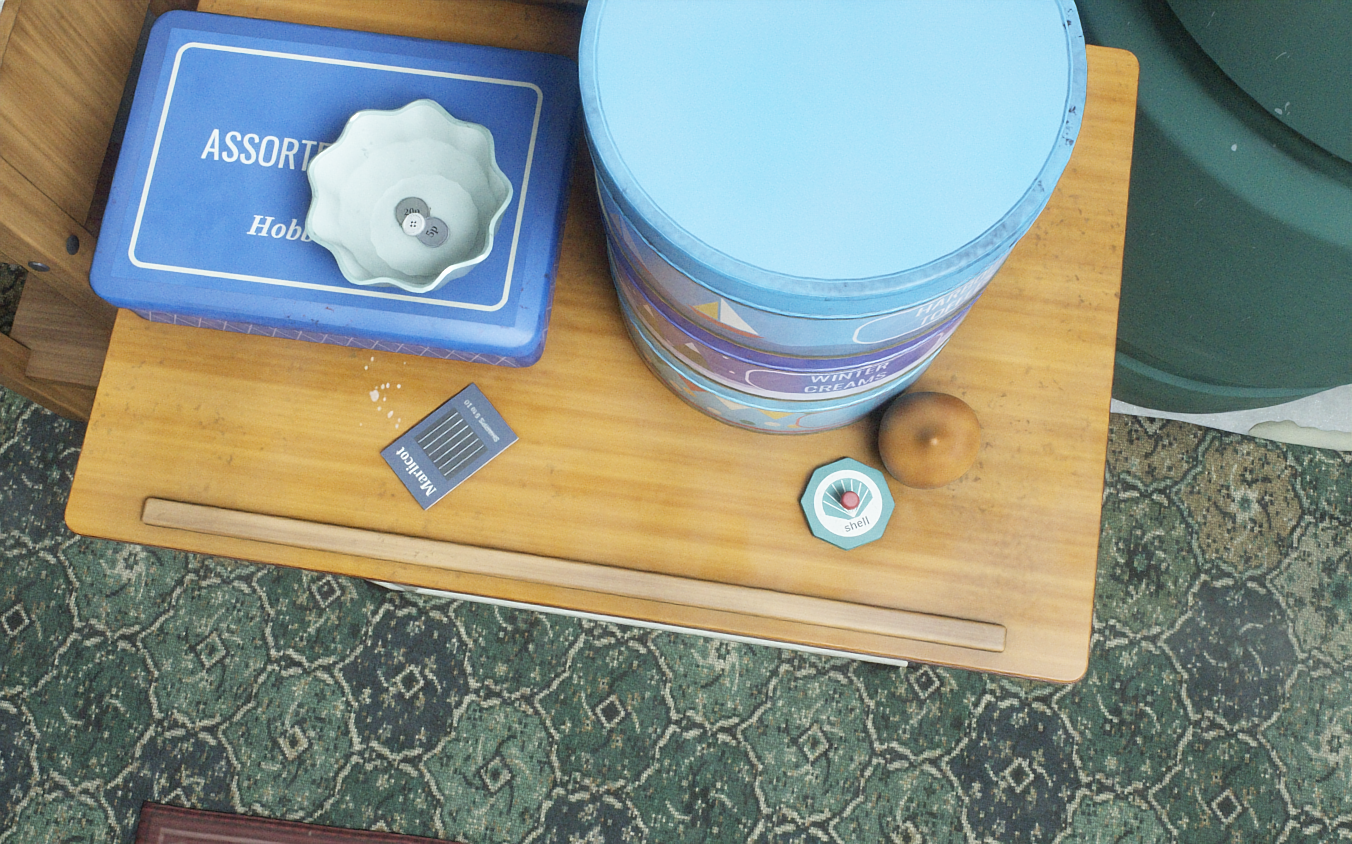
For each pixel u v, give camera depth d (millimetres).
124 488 751
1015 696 1341
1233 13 782
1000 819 1314
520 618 1360
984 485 750
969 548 742
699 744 1331
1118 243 782
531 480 752
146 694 1344
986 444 755
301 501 749
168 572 1372
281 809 1318
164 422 760
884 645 730
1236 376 1146
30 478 1395
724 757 1328
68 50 833
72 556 1376
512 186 732
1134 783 1321
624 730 1335
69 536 1381
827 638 731
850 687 1343
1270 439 1403
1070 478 751
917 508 747
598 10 527
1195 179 897
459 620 1360
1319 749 1328
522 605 1278
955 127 516
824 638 731
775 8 528
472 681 1346
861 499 742
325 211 684
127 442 757
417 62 750
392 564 741
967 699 1340
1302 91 781
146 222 728
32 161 811
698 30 526
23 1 777
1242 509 1383
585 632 1357
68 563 1374
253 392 764
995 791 1320
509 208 730
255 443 757
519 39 813
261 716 1339
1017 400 761
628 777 1324
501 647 1353
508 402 762
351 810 1318
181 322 763
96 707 1341
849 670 1347
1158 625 1356
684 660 1350
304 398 763
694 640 1354
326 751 1331
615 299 775
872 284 501
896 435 711
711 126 516
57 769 1328
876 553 742
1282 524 1379
